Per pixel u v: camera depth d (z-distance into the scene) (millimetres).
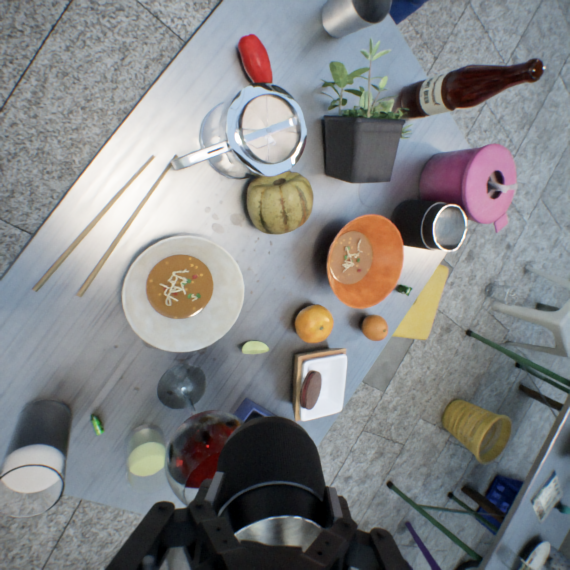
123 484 564
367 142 521
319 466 285
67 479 522
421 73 644
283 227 509
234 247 560
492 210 638
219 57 488
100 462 539
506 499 2093
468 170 597
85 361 498
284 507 224
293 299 630
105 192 463
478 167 599
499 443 1702
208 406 602
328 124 557
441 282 1116
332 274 632
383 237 637
